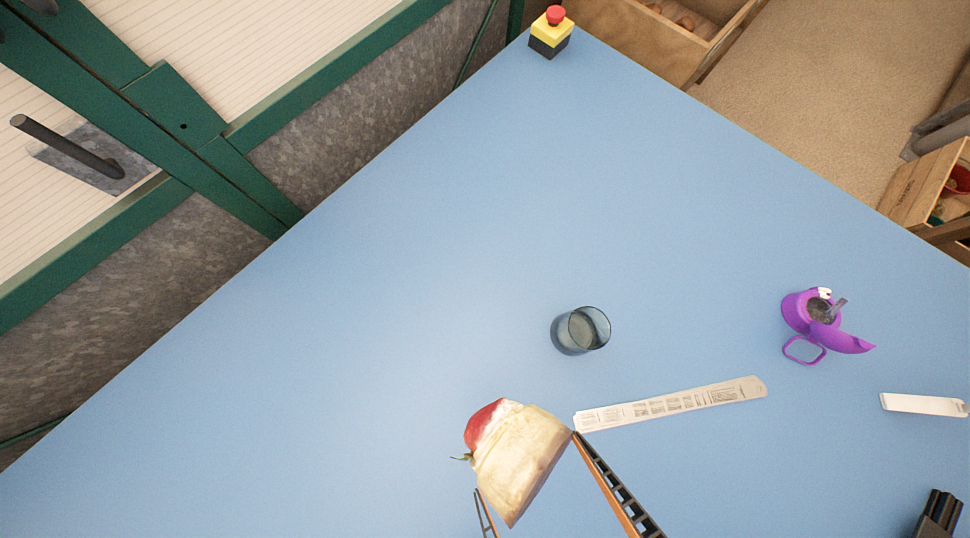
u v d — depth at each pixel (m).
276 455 0.512
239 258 0.761
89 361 0.644
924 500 0.493
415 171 0.674
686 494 0.495
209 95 0.497
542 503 0.492
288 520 0.485
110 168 0.414
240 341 0.567
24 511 0.489
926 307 0.585
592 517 0.486
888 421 0.527
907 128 1.715
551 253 0.617
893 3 2.009
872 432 0.522
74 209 0.465
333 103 0.672
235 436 0.520
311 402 0.536
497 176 0.670
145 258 0.590
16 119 0.334
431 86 0.868
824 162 1.650
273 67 0.540
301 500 0.493
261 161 0.636
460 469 0.506
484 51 0.942
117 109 0.413
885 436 0.520
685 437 0.520
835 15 1.976
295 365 0.554
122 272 0.575
